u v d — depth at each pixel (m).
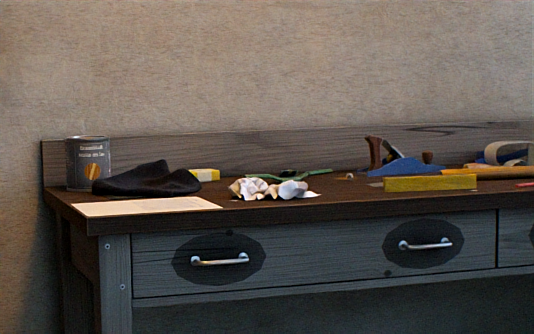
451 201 2.640
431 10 3.207
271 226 2.595
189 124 3.112
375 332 3.304
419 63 3.220
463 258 2.703
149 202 2.669
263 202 2.609
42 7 2.992
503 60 3.273
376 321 3.300
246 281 2.601
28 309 3.093
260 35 3.117
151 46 3.063
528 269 2.745
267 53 3.128
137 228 2.499
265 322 3.231
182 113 3.104
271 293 2.617
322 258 2.630
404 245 2.649
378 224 2.647
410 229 2.665
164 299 2.568
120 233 2.494
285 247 2.608
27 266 3.077
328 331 3.274
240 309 3.211
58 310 3.109
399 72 3.212
